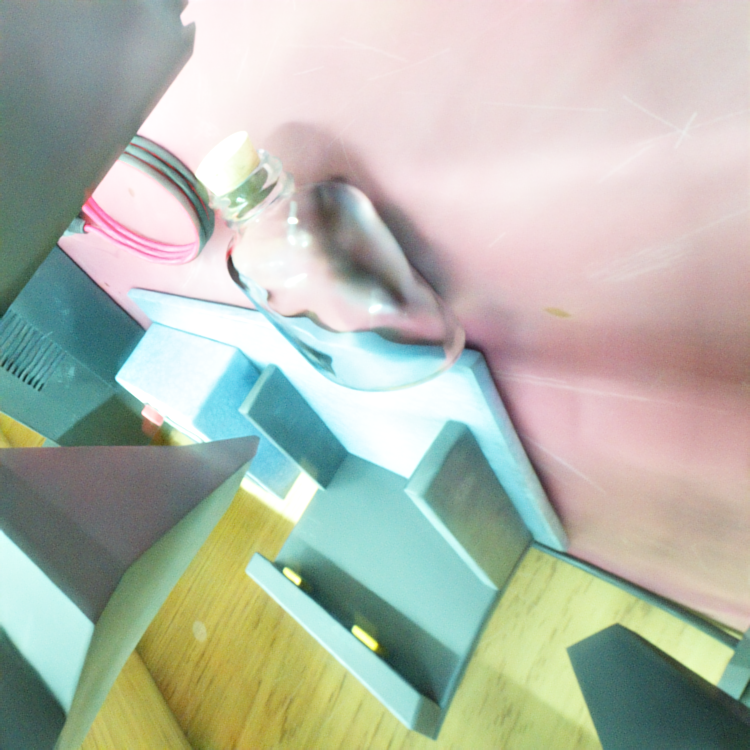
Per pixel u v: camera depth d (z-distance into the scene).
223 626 0.350
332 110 0.100
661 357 0.114
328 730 0.286
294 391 0.251
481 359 0.137
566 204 0.093
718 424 0.125
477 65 0.080
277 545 0.353
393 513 0.270
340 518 0.285
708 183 0.081
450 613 0.236
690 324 0.104
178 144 0.141
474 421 0.163
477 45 0.078
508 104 0.083
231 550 0.376
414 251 0.122
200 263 0.209
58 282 0.355
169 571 0.062
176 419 0.273
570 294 0.110
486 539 0.206
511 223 0.101
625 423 0.141
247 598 0.348
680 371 0.115
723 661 0.231
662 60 0.072
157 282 0.274
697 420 0.127
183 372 0.270
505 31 0.075
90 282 0.372
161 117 0.135
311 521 0.295
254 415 0.237
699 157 0.079
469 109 0.086
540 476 0.198
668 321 0.105
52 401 0.383
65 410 0.393
